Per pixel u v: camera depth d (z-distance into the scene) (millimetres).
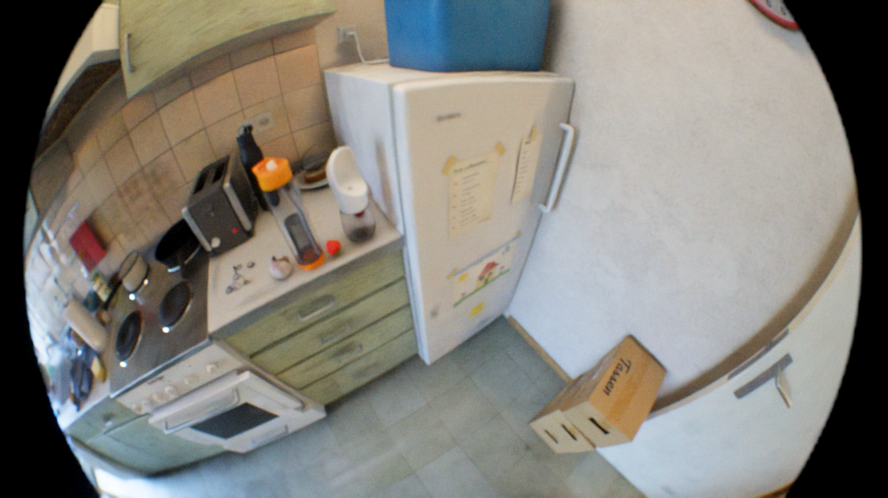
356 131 615
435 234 618
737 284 361
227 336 453
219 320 438
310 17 383
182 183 593
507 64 496
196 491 514
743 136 247
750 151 244
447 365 1272
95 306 326
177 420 392
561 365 1181
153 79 208
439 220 595
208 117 547
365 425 1037
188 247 549
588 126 615
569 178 757
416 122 402
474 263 822
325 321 671
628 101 477
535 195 803
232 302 475
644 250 615
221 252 585
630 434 502
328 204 725
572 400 752
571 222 825
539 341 1275
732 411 282
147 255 566
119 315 368
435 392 1171
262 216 694
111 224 391
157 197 533
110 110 214
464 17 363
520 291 1250
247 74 555
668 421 501
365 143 592
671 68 332
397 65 518
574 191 762
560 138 690
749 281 324
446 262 723
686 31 240
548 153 700
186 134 517
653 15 283
